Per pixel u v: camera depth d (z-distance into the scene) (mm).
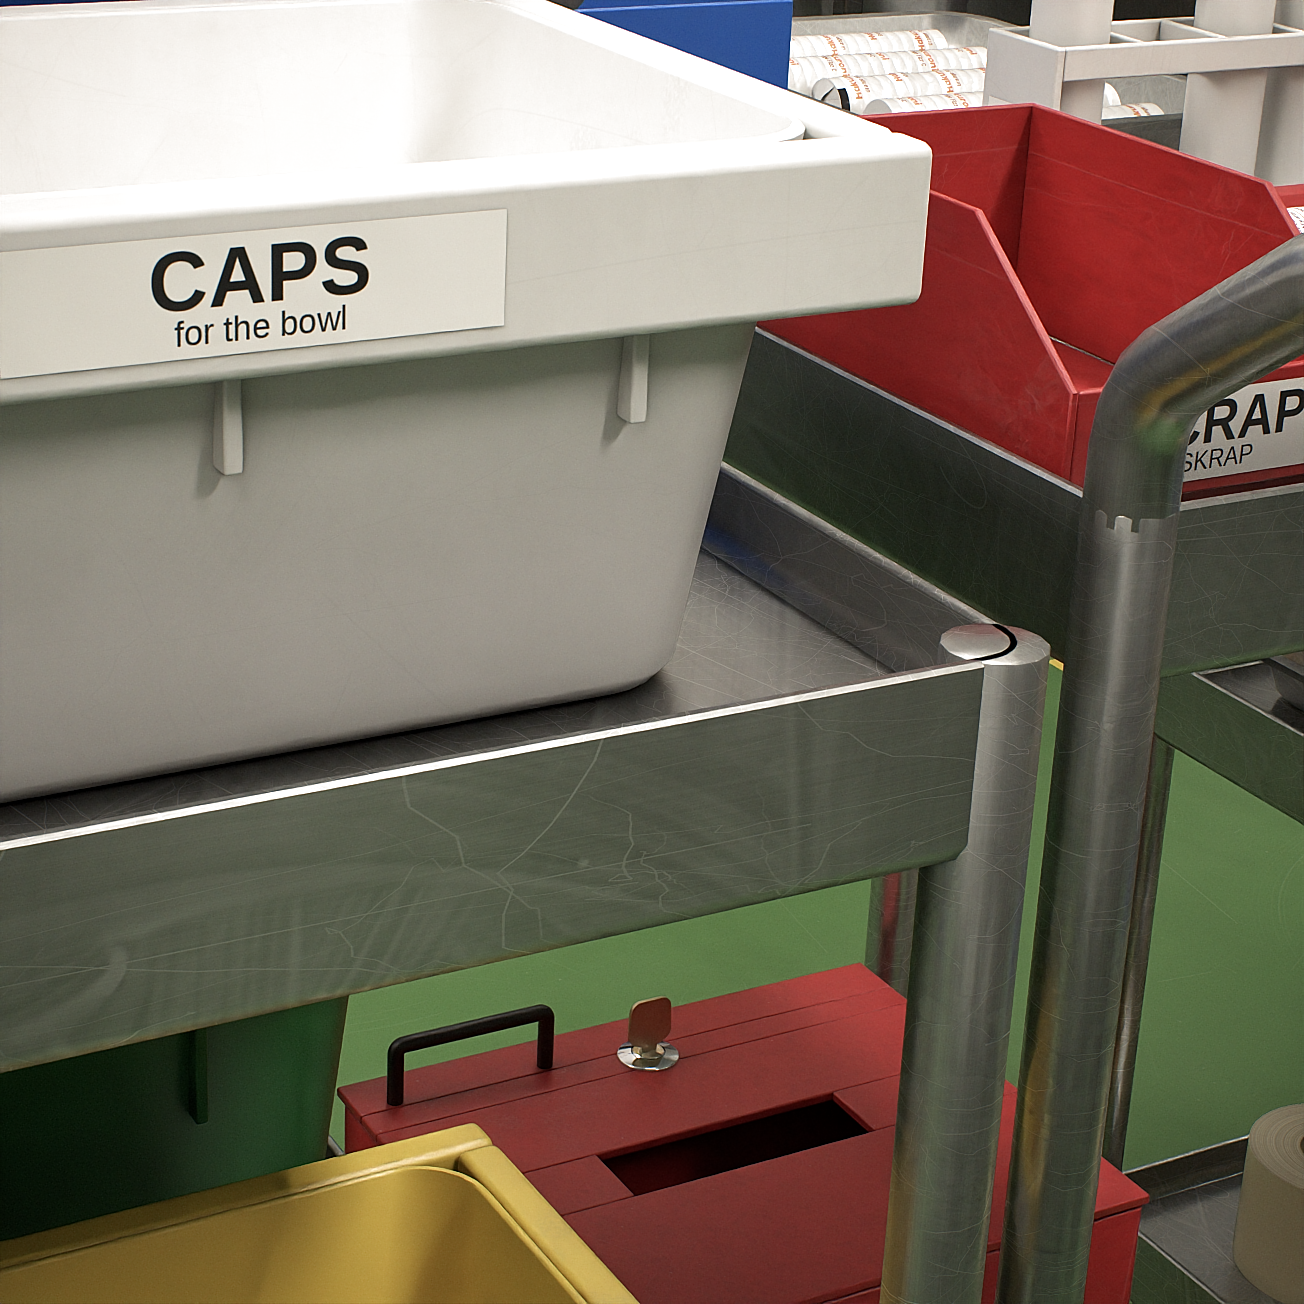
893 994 1480
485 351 558
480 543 601
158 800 585
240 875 546
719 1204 1292
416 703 613
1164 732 1564
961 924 645
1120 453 710
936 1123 666
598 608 625
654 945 2346
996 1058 661
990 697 624
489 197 545
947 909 645
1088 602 728
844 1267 1251
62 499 548
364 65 720
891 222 594
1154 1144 2098
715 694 649
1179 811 2632
